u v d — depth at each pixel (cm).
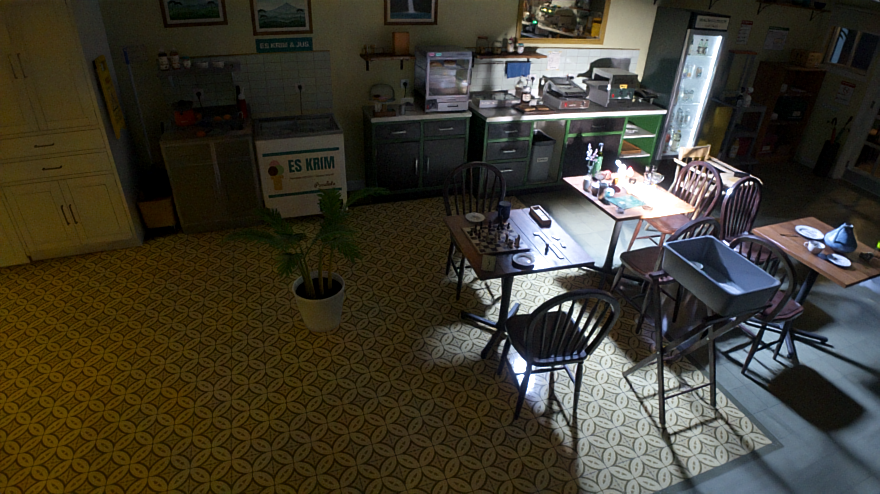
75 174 355.9
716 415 272.5
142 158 430.4
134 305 339.1
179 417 258.9
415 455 246.4
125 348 301.8
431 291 367.8
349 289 366.1
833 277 266.9
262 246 414.0
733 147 606.6
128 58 384.4
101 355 295.2
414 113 455.2
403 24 442.2
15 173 339.8
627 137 522.0
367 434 256.3
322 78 446.6
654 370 303.4
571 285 381.0
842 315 357.8
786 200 546.8
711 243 260.8
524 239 289.0
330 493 226.3
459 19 458.0
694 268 233.2
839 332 339.7
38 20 296.7
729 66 579.5
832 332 339.5
